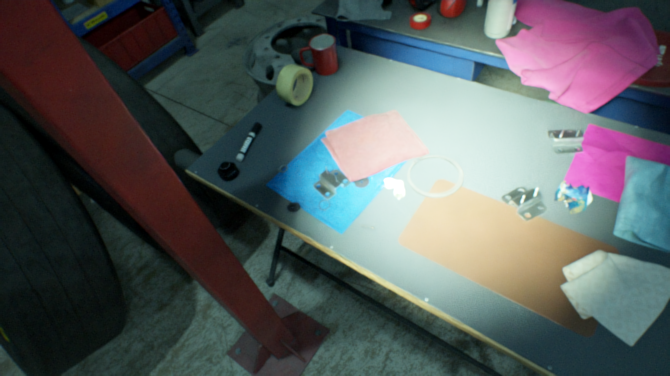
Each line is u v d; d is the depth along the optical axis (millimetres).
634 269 713
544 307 699
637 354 636
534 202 824
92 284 1170
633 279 706
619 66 917
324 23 1926
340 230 854
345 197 907
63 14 2398
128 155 643
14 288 1010
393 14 1236
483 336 690
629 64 918
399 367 1435
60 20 494
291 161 1002
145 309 1717
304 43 2174
